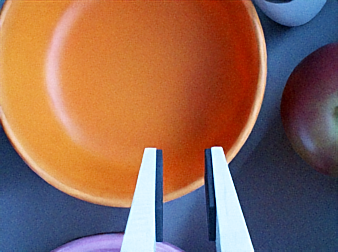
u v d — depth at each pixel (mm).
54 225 412
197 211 401
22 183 414
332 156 339
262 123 395
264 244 396
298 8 344
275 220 395
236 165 397
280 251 395
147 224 209
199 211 401
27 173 413
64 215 411
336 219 391
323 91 334
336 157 338
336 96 333
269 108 394
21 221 414
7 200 415
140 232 205
